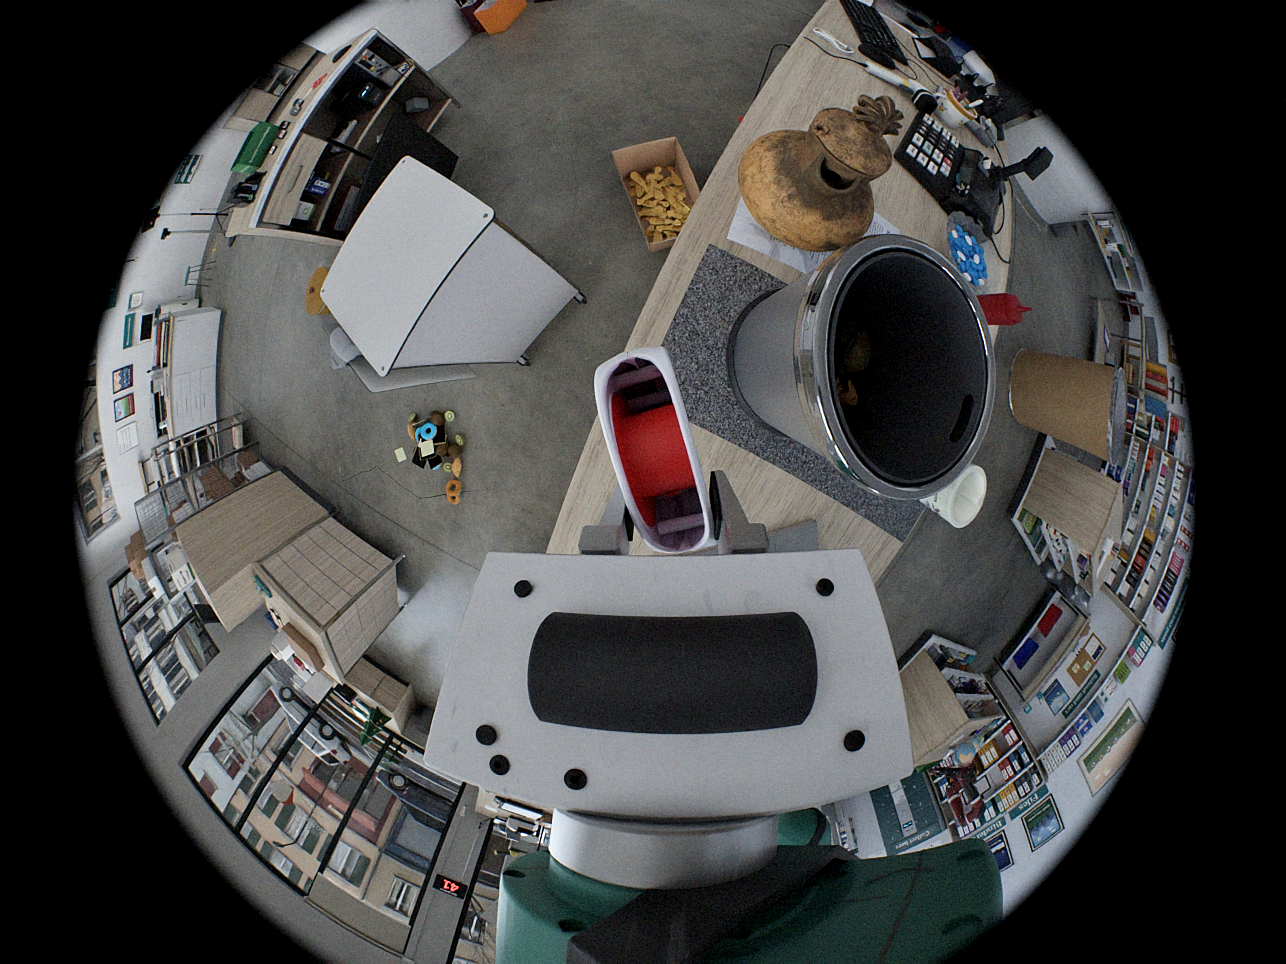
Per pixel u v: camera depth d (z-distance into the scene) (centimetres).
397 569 196.1
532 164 96.8
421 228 43.9
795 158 19.7
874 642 7.3
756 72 57.7
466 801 220.2
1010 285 77.4
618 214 108.2
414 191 39.6
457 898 104.9
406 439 156.6
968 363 18.2
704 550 57.7
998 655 200.9
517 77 65.3
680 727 6.3
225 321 117.3
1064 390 57.3
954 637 185.4
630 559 10.6
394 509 175.8
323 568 139.1
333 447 163.3
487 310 76.7
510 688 7.7
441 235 44.9
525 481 160.0
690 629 7.4
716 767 5.8
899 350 28.9
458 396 145.5
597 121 84.9
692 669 6.5
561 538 59.6
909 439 26.8
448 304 59.9
